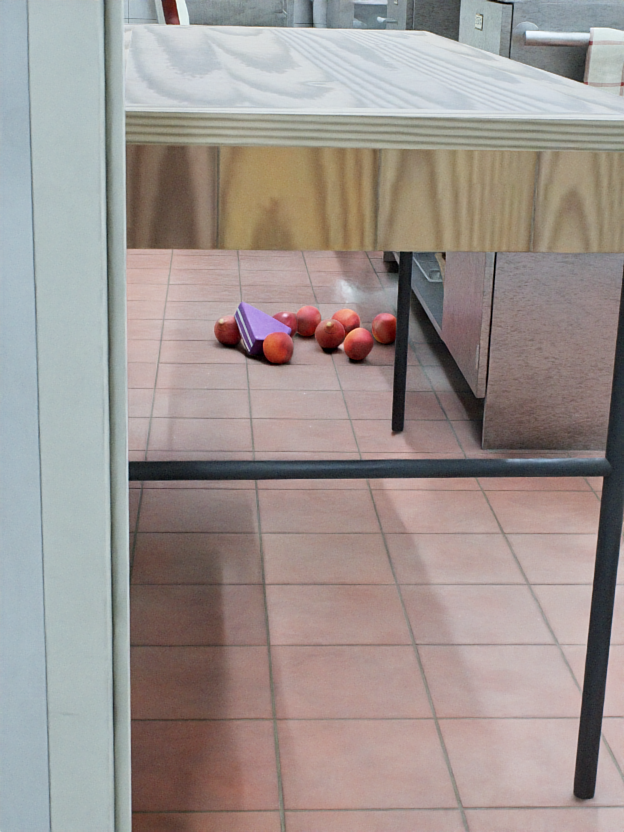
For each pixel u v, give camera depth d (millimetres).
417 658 1981
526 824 1612
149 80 1617
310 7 5998
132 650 1977
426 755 1743
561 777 1705
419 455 2770
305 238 1382
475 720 1826
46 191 951
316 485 2600
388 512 2486
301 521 2436
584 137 1382
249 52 2070
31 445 1003
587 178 1394
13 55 923
